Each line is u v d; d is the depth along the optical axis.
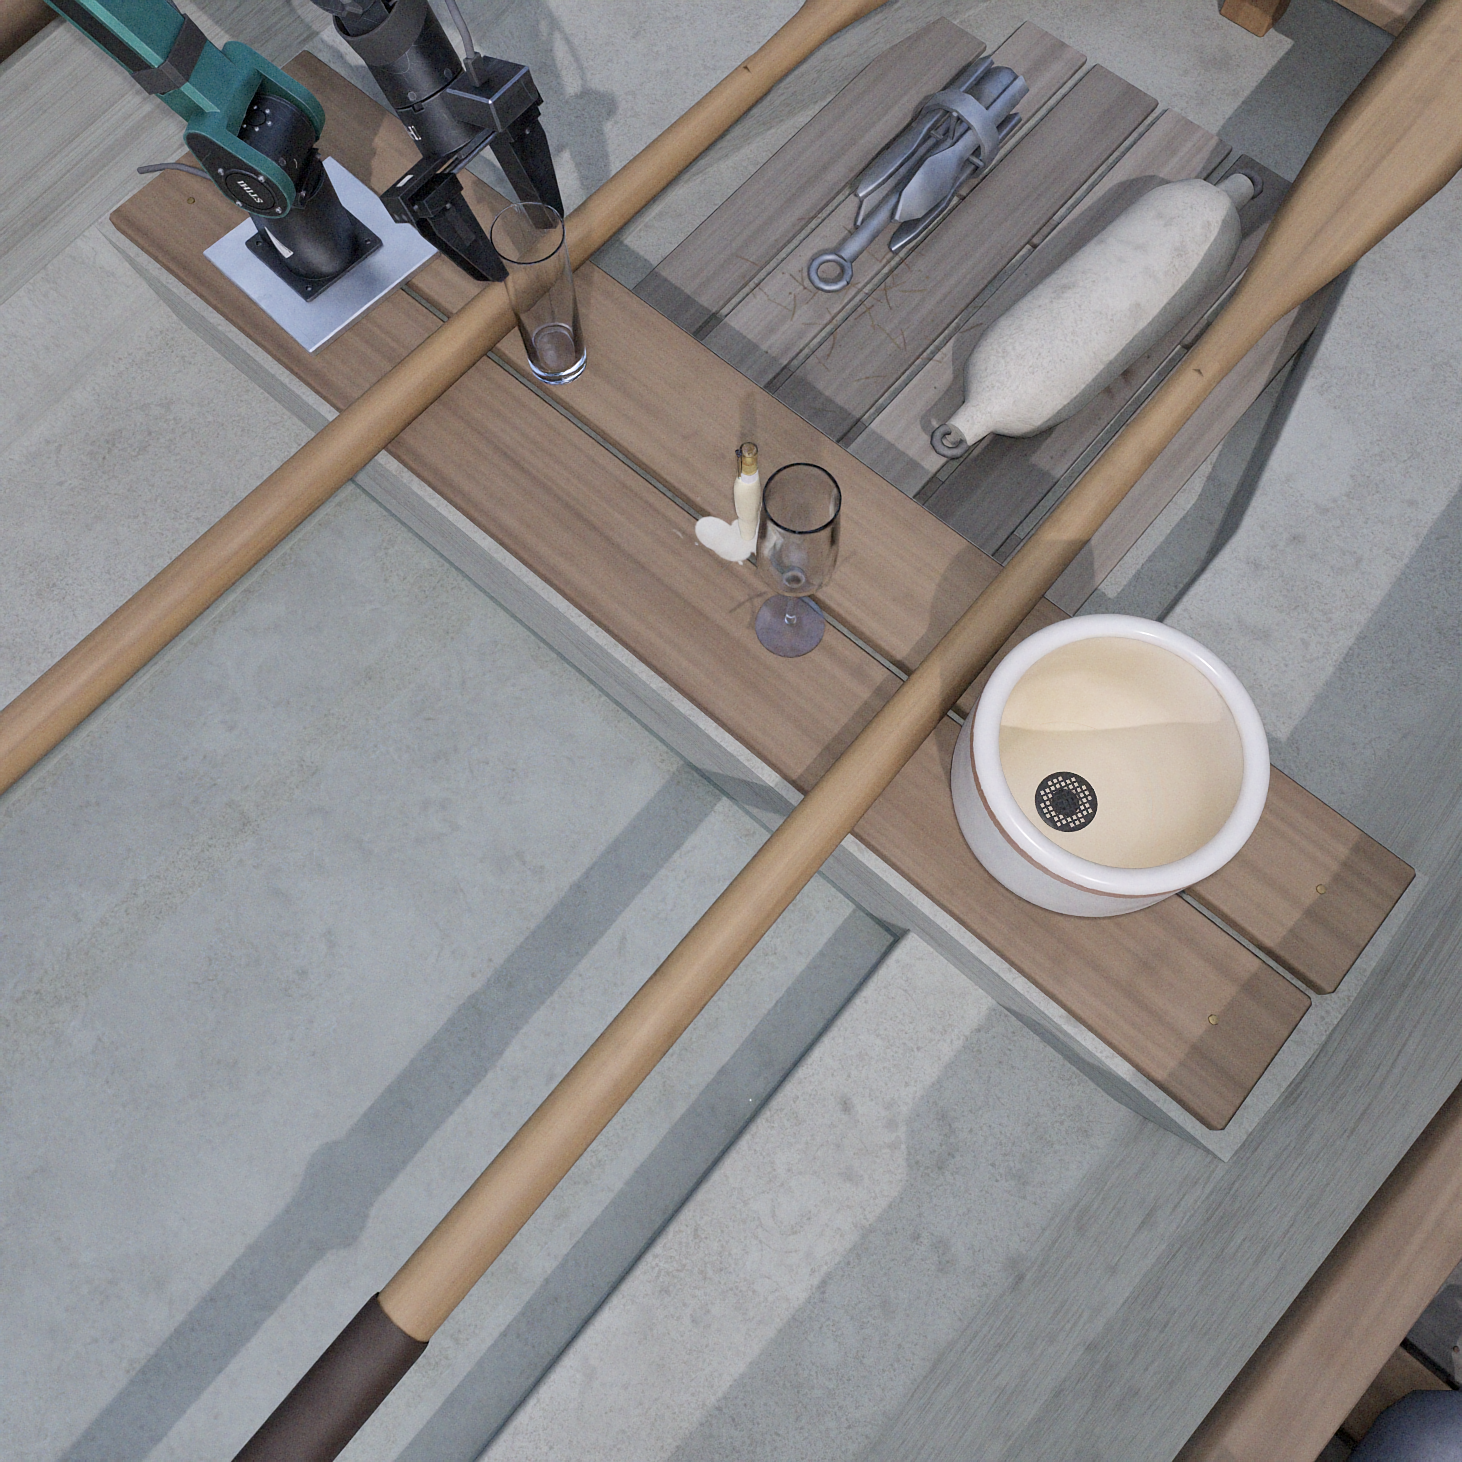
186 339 1.212
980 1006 1.003
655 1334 0.928
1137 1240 0.883
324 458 0.997
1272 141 1.371
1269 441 1.204
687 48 1.325
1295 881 0.923
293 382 1.093
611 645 1.011
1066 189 1.337
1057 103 1.378
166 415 1.185
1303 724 1.078
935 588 1.002
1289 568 1.125
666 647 0.987
